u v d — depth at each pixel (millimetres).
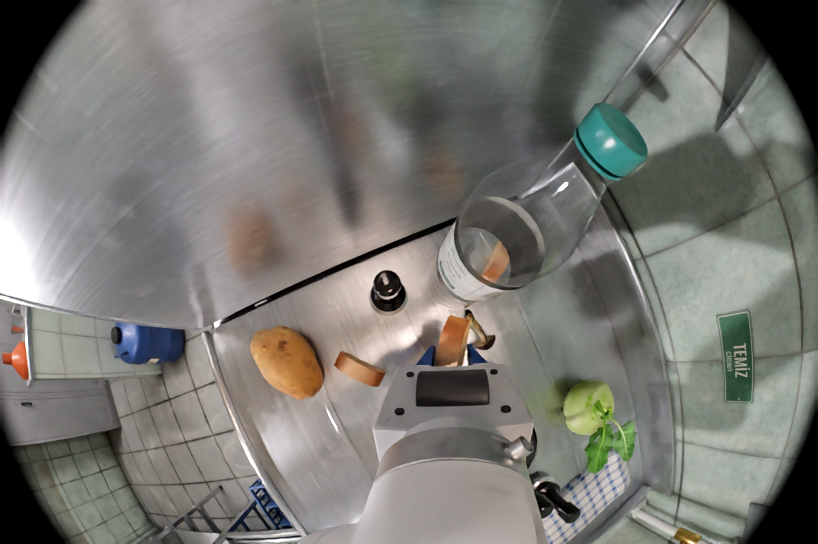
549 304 379
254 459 287
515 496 61
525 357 358
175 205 110
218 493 909
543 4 69
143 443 896
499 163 261
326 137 133
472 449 82
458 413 130
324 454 309
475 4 71
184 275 178
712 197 135
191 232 140
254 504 719
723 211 125
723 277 145
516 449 82
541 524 53
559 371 355
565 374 354
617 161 70
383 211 264
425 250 386
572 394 318
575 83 147
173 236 131
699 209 160
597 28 82
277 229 201
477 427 105
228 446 1005
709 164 122
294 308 355
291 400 324
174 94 56
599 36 90
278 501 271
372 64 96
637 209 262
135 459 837
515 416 118
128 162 64
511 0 68
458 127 174
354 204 224
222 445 1002
